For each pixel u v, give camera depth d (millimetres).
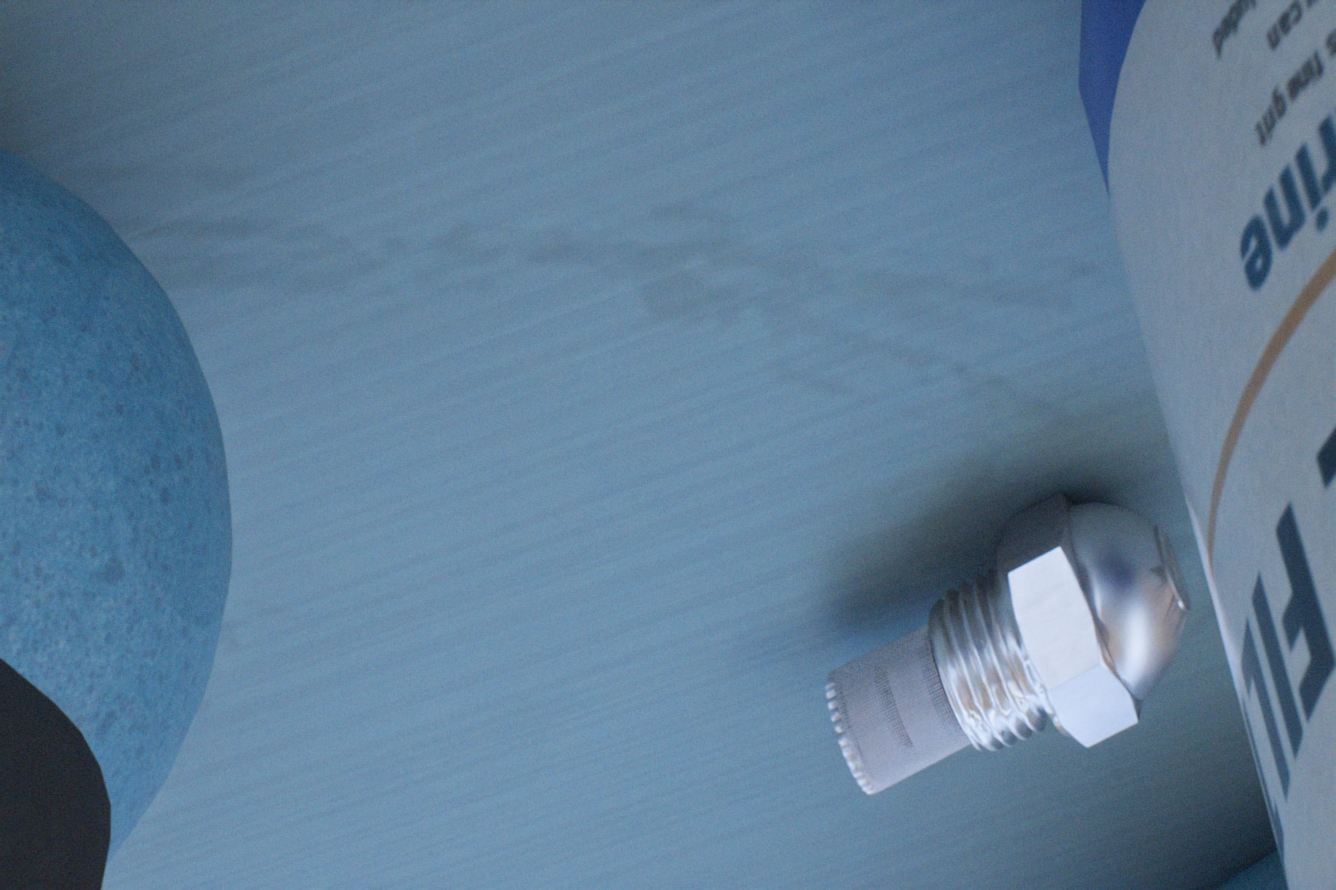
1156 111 244
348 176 291
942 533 331
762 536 328
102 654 247
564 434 315
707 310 307
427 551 323
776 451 320
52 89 280
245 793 344
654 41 285
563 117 289
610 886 362
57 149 284
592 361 309
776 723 347
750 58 287
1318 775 216
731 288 305
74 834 74
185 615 254
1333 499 216
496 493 319
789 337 310
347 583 325
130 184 288
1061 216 304
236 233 293
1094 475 328
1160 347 246
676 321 307
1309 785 217
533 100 287
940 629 327
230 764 341
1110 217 305
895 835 363
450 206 294
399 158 290
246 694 334
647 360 310
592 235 299
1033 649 320
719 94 290
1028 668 321
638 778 350
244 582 323
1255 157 230
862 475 324
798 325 309
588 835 356
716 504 324
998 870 369
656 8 282
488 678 337
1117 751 358
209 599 258
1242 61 233
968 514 330
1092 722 323
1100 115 259
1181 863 373
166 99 282
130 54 279
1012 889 372
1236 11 235
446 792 348
